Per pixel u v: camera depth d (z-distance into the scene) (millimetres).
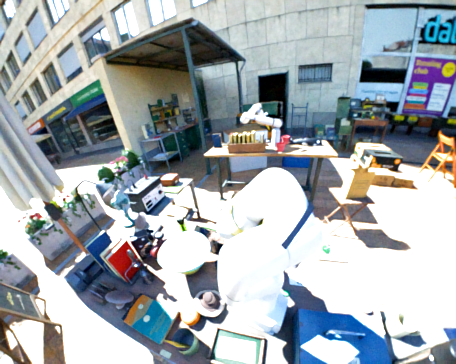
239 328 521
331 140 3915
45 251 1966
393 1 2583
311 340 381
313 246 222
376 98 4170
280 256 211
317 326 405
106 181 2883
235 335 500
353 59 4036
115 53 2528
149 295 681
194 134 5169
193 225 1025
